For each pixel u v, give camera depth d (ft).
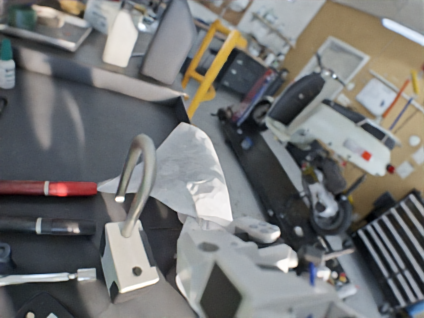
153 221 0.798
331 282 4.339
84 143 0.841
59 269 0.483
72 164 0.738
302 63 11.633
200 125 7.555
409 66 6.732
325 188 5.319
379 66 7.859
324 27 10.394
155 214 0.826
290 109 7.093
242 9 9.677
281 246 0.407
